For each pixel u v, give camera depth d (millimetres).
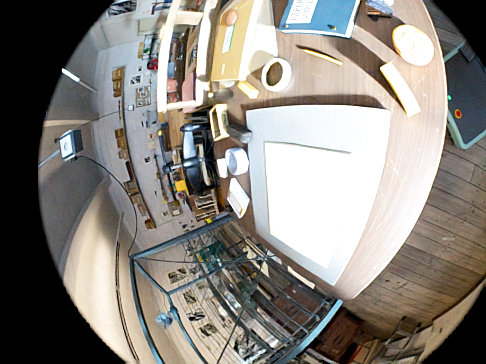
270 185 496
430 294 518
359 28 150
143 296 2170
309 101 308
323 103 285
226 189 828
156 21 1503
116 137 2640
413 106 140
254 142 495
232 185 695
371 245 281
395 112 183
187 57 872
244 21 304
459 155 394
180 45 1615
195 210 3032
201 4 539
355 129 248
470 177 327
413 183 189
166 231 5071
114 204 3076
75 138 179
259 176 530
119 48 1404
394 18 84
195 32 676
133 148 3407
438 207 586
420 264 697
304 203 405
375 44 149
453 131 321
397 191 217
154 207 4502
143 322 212
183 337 1876
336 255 364
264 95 404
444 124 113
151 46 2335
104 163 2595
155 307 2361
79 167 1216
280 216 505
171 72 1617
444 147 491
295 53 280
